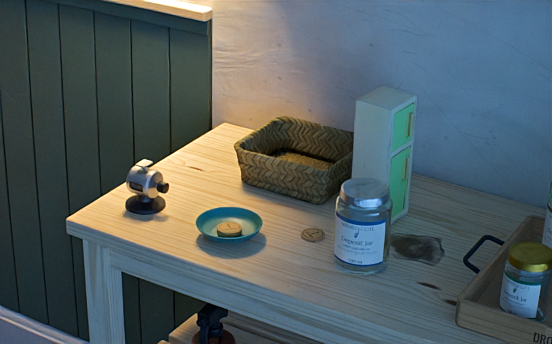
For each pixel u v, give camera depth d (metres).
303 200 1.952
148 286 2.511
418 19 1.950
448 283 1.727
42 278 2.690
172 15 2.199
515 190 1.972
